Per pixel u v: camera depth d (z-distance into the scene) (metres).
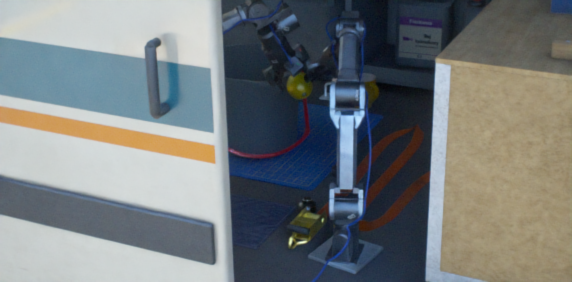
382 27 3.718
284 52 2.770
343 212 2.438
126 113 1.883
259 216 2.709
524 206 2.058
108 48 1.843
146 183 1.931
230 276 1.953
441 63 2.013
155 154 1.893
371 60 3.632
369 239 2.586
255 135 3.005
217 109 1.795
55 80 1.929
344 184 2.420
